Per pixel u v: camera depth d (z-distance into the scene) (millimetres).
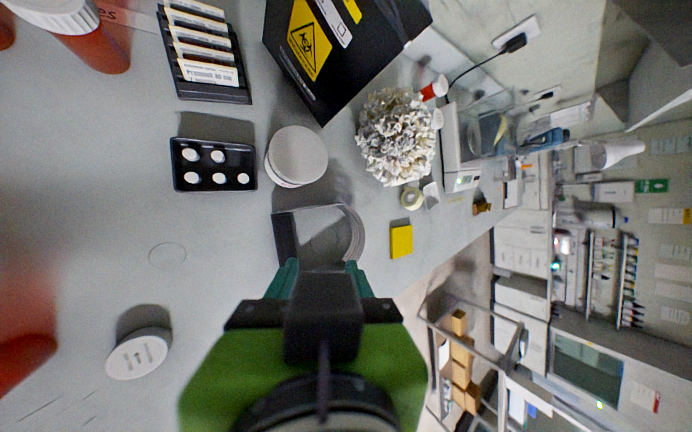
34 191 138
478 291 3058
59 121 144
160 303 186
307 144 207
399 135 252
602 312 2591
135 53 170
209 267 212
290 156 196
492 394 3491
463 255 2641
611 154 672
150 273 181
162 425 185
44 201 141
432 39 384
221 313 219
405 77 427
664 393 1853
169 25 158
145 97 176
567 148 2622
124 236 170
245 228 235
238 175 212
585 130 1902
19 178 133
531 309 2888
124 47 165
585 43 459
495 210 848
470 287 2837
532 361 2932
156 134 182
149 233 180
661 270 2107
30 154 136
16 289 133
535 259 2742
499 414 1322
